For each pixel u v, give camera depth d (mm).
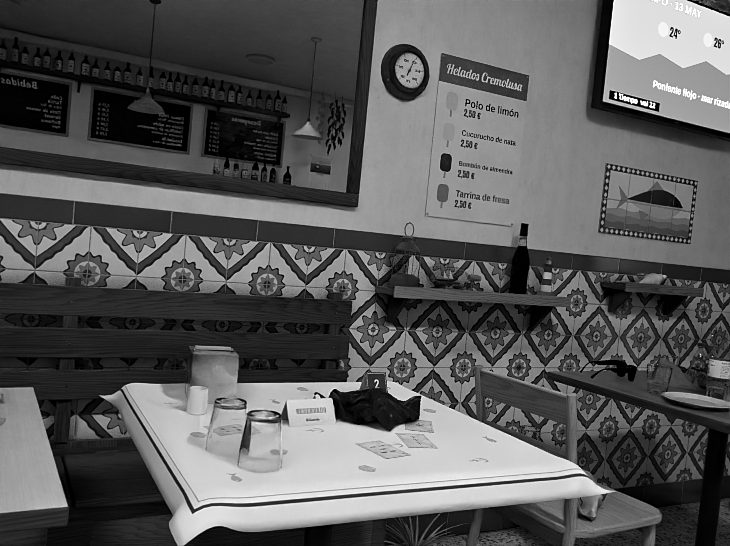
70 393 1981
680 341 3292
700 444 3425
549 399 1792
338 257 2414
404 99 2477
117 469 1883
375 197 2462
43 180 1962
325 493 1070
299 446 1282
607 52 2791
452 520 2744
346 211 2414
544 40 2758
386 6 2420
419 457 1286
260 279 2287
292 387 1772
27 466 1051
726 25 3110
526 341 2845
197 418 1404
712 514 2278
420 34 2492
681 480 3380
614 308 3015
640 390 2232
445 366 2666
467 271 2677
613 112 2884
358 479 1122
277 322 2274
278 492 1041
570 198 2892
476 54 2612
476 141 2639
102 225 2045
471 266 2684
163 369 2164
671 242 3204
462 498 1174
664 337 3237
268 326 2316
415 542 2436
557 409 1772
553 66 2791
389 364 2548
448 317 2653
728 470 3548
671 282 3227
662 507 3336
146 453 1263
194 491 1011
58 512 916
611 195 2992
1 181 1914
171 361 2173
